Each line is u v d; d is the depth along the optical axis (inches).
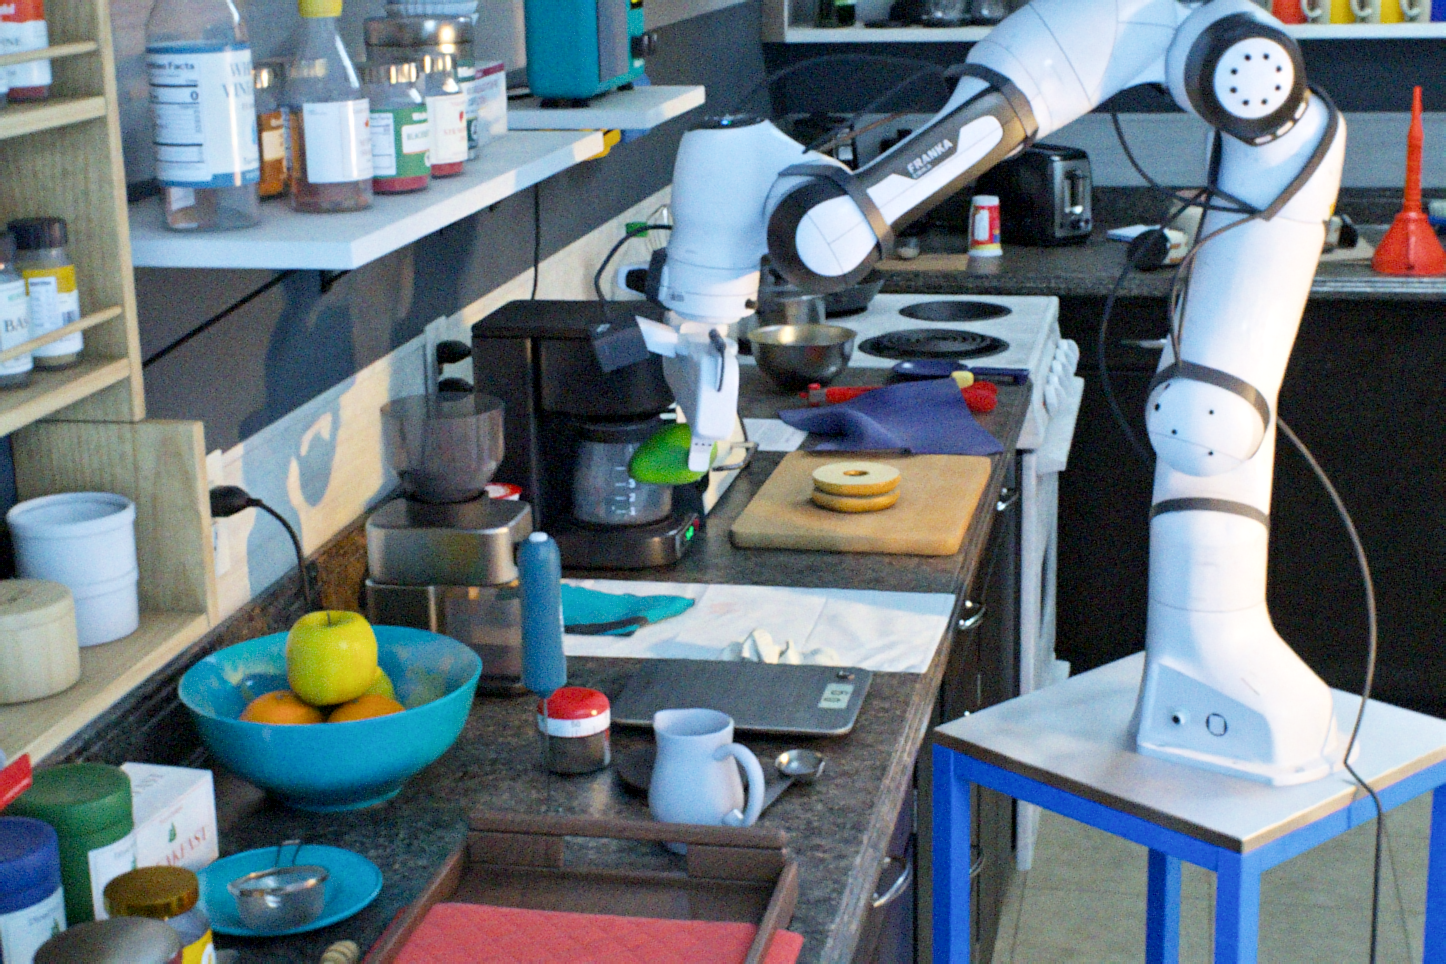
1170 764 85.64
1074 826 159.99
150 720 75.71
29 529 63.63
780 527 102.22
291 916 65.14
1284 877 151.23
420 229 71.08
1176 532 85.52
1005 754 87.00
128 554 65.14
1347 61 183.98
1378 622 170.75
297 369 89.08
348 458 94.79
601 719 76.43
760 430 123.15
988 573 121.89
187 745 78.27
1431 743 87.11
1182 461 81.81
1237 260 81.98
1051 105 79.13
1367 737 87.85
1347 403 167.06
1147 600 173.86
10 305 61.33
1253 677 84.87
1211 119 78.65
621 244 83.08
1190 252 78.18
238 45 67.03
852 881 68.09
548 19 100.66
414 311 102.31
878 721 80.69
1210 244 82.78
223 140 67.15
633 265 83.19
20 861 58.79
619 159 137.96
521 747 79.03
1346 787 83.16
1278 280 81.93
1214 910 146.68
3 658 59.78
